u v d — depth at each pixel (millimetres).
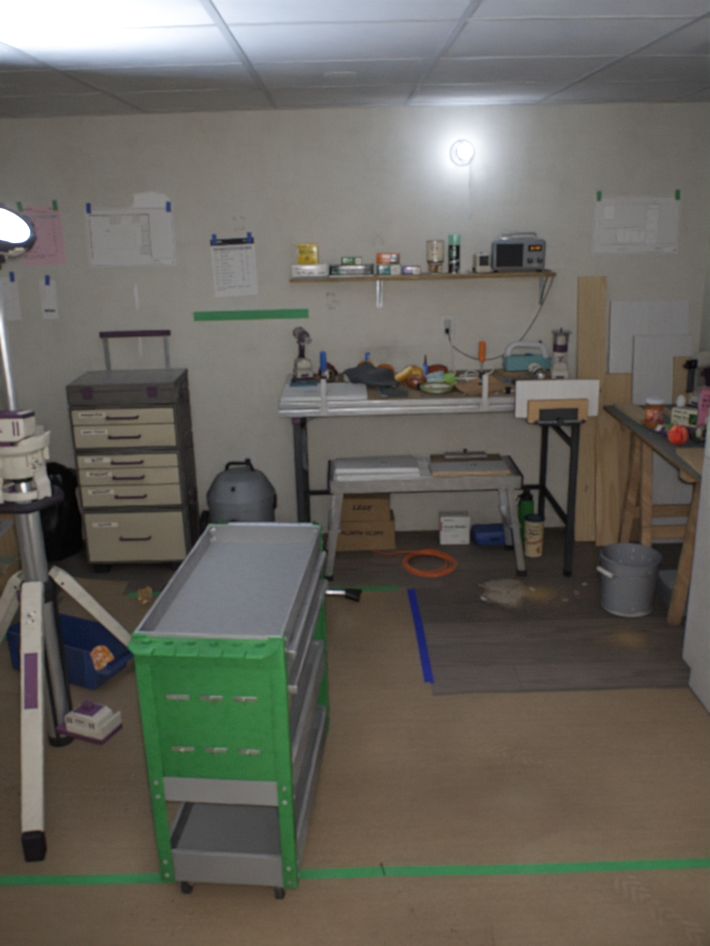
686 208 4156
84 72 2774
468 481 3905
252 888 2220
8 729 2933
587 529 4433
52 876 2270
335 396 3752
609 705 2990
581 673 3202
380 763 2713
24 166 4063
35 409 4426
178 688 1976
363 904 2160
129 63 2636
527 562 4204
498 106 4007
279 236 4177
